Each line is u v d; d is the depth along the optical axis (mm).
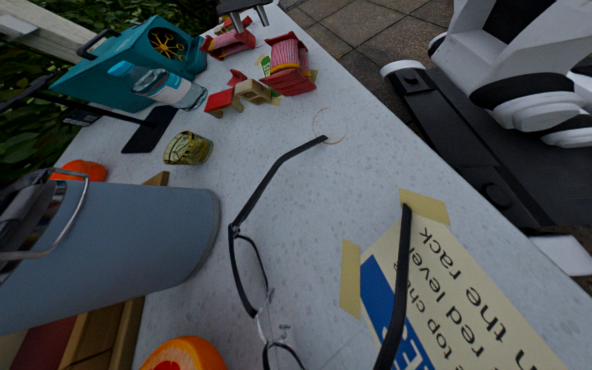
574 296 122
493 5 297
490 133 535
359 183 208
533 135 452
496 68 266
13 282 114
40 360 178
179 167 310
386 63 1018
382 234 173
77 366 152
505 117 290
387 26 1254
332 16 1615
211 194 244
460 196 174
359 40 1245
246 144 298
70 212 143
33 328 200
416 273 150
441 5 1223
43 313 123
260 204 227
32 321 120
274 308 162
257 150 284
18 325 117
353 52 1177
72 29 656
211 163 294
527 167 460
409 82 703
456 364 119
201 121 376
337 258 172
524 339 118
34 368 176
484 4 295
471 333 125
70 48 636
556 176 433
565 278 128
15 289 114
